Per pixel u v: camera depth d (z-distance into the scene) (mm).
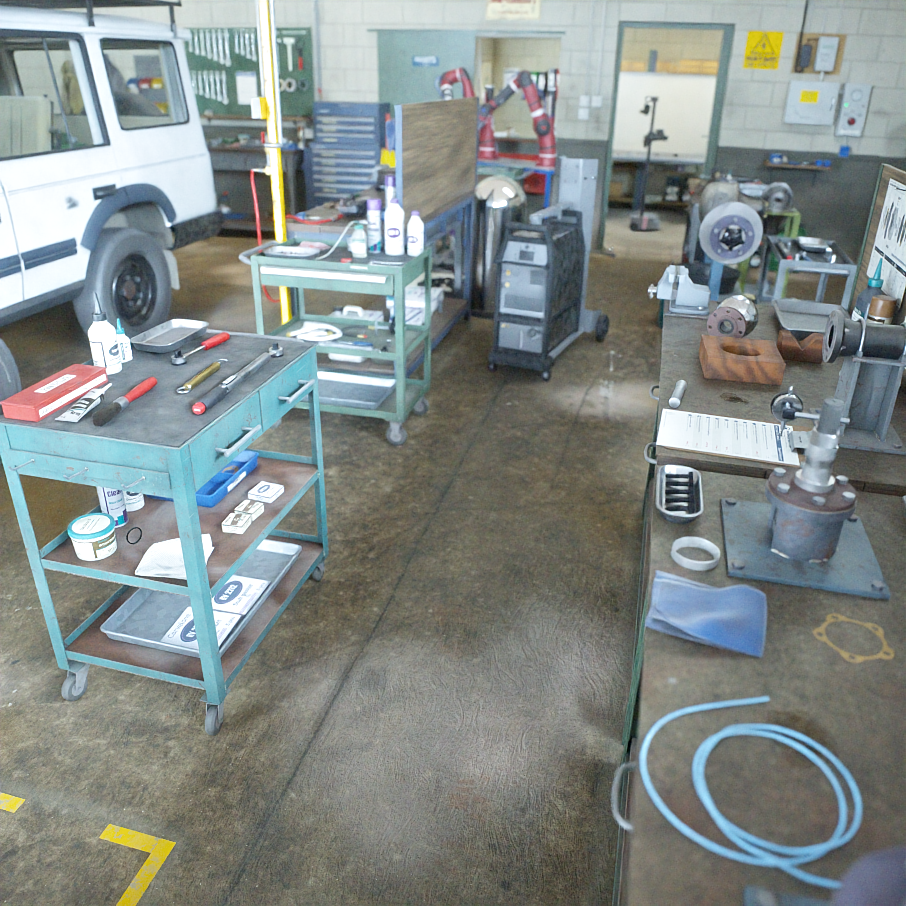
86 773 1941
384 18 7233
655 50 9168
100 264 4345
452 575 2753
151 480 1739
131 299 4735
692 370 2128
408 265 3361
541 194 7583
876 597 1212
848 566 1272
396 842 1793
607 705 2202
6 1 4371
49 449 1788
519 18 6947
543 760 2020
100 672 2270
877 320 2111
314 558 2565
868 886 616
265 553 2577
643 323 5551
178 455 1696
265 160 7524
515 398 4235
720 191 4445
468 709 2178
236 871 1714
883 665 1071
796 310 2667
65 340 4967
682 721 974
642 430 3896
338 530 3002
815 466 1253
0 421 1788
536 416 4023
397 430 3634
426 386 3911
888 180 2378
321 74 7595
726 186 4458
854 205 6938
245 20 7544
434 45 7209
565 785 1949
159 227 4913
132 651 2137
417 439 3746
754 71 6681
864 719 979
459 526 3047
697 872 786
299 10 7383
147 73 7998
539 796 1918
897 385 1663
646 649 1096
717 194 4100
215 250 7427
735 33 6592
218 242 7763
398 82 7432
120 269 4570
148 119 5180
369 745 2053
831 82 6469
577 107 7163
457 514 3129
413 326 3843
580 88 7086
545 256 4182
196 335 2301
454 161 4530
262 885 1686
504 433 3828
